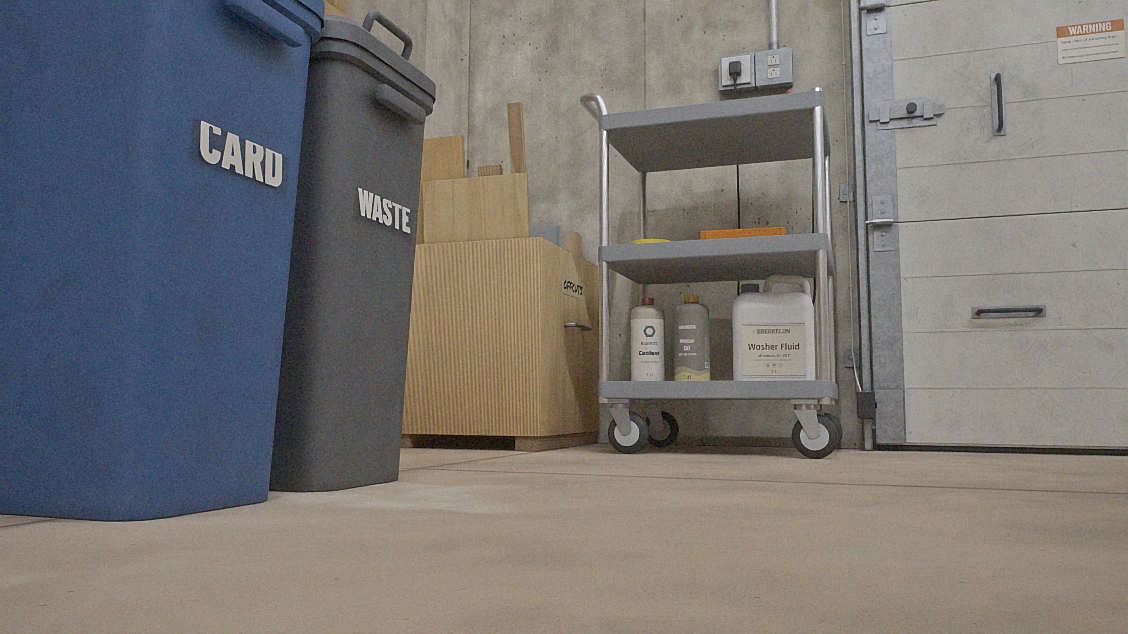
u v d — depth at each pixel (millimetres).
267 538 748
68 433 869
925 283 2272
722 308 2521
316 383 1140
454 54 2856
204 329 921
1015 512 963
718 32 2612
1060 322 2156
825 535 785
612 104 2704
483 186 2228
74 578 575
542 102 2787
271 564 629
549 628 454
